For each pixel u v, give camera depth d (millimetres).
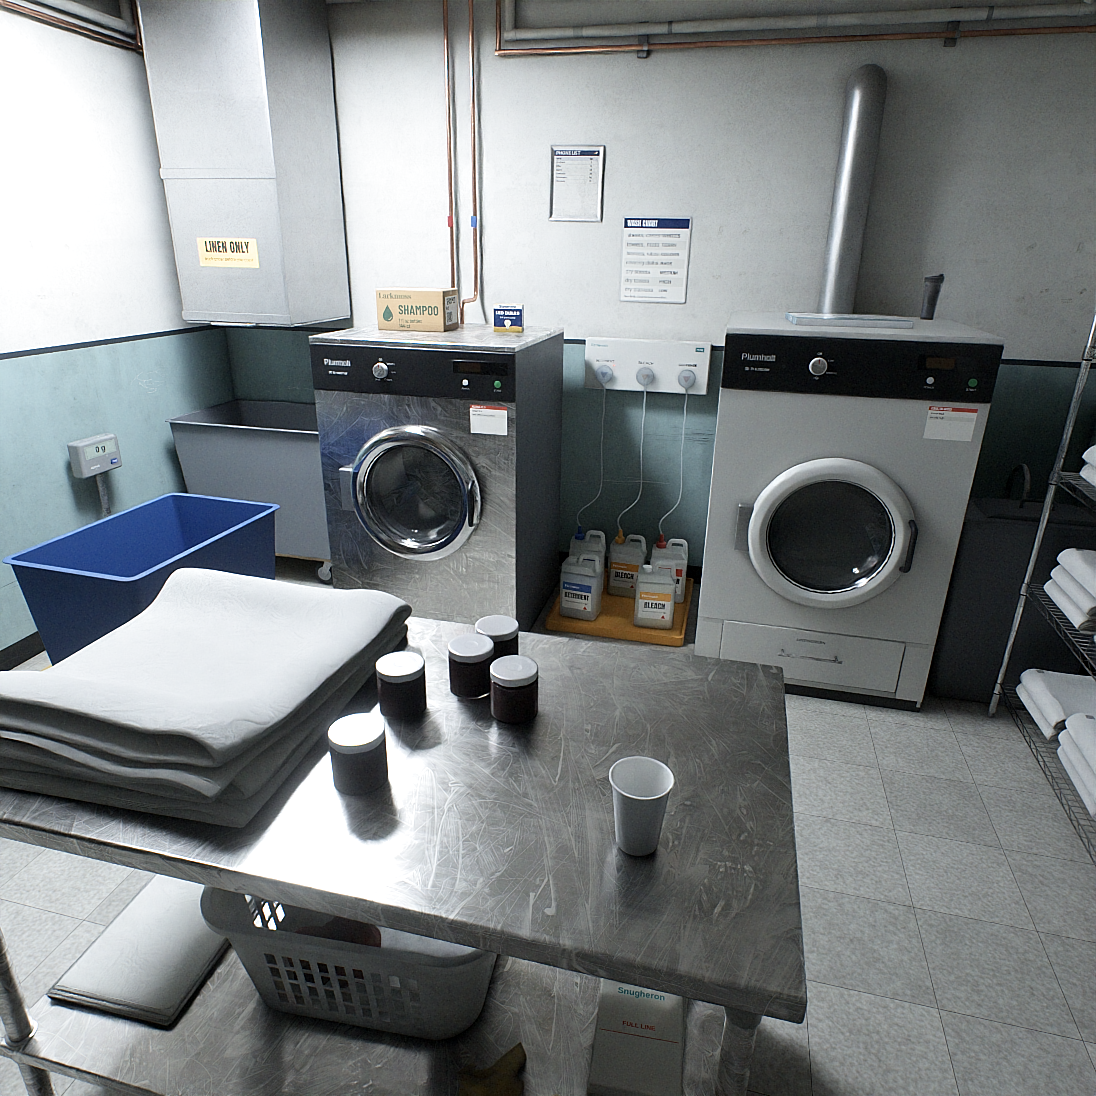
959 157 3098
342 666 1347
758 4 3081
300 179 3372
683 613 3620
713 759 1246
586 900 972
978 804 2449
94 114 3225
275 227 3275
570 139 3426
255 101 3106
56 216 3100
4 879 2093
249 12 2990
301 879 995
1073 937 1976
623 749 1266
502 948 931
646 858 1040
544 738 1291
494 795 1154
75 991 1487
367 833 1075
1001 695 2838
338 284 3776
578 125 3398
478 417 2940
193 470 3789
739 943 915
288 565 4165
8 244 2913
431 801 1140
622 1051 1353
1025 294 3210
